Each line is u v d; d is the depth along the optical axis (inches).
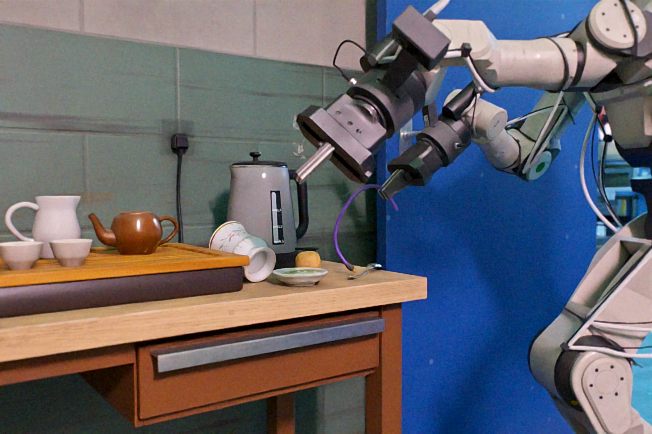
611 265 48.82
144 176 53.65
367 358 44.55
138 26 52.80
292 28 61.52
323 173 64.44
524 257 74.89
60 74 49.43
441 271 67.54
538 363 47.49
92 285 34.46
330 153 31.81
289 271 44.01
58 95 49.41
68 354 32.96
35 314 33.05
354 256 67.27
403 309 64.83
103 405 52.52
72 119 50.09
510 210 73.15
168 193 54.95
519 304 74.78
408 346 65.44
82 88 50.43
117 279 35.24
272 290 40.22
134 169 53.13
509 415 74.68
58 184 49.70
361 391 68.67
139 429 54.41
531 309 76.03
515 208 73.61
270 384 39.98
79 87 50.29
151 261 37.00
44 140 48.97
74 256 35.76
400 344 46.33
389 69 31.43
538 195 75.78
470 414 71.01
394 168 49.10
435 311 67.33
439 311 67.65
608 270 48.82
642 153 46.22
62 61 49.48
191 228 56.34
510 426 74.87
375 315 44.80
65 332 31.31
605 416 43.45
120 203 52.58
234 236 43.95
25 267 34.67
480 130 48.63
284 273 43.67
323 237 64.80
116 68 51.90
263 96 59.99
